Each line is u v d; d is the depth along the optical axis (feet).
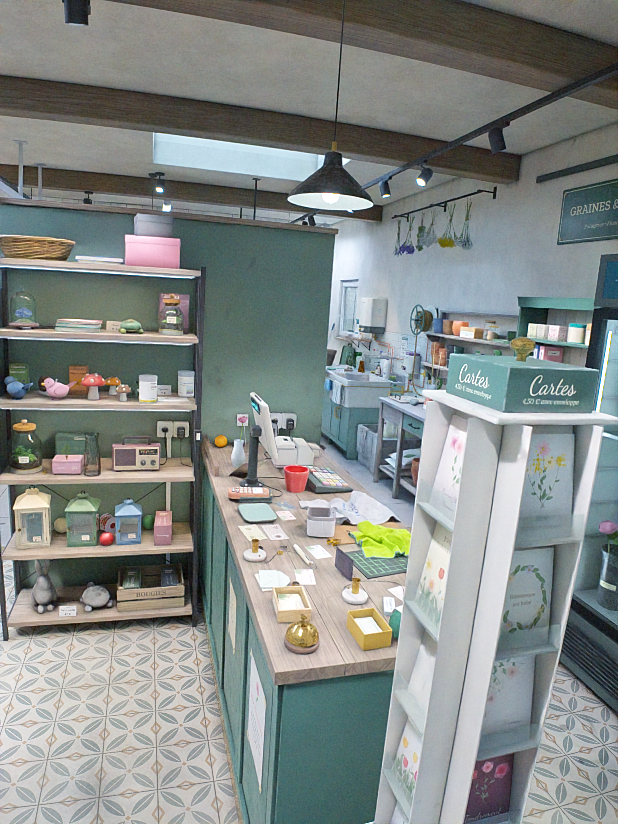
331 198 6.103
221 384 9.743
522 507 2.682
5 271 8.292
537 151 13.130
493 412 2.596
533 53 7.349
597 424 2.657
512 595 2.829
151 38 8.633
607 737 7.228
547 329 11.929
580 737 7.221
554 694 8.098
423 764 3.033
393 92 10.343
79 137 14.704
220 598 7.438
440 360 16.611
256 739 4.851
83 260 7.928
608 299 7.884
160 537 8.944
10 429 8.793
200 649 8.705
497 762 3.115
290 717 3.984
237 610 5.972
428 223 18.549
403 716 3.463
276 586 4.991
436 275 18.021
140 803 5.848
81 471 8.471
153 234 8.092
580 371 2.678
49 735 6.675
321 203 6.608
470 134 10.366
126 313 9.052
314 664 3.958
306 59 9.150
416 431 15.083
